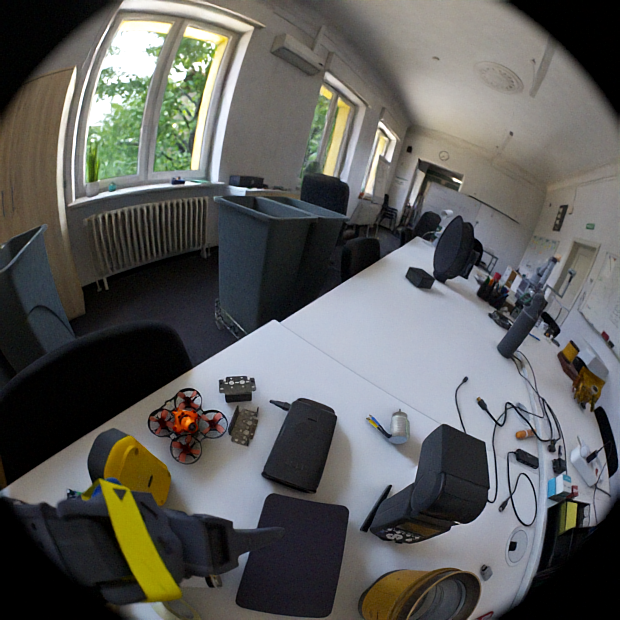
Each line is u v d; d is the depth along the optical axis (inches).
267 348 16.54
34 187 15.19
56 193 22.13
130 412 9.10
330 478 9.40
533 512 4.88
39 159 12.60
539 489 6.53
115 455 3.75
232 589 3.20
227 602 2.42
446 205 129.98
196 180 72.10
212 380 12.95
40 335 13.51
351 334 20.63
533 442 11.25
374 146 175.85
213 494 7.32
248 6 22.17
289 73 63.91
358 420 12.88
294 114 83.62
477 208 116.09
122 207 51.28
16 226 14.25
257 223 32.01
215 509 6.70
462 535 5.73
